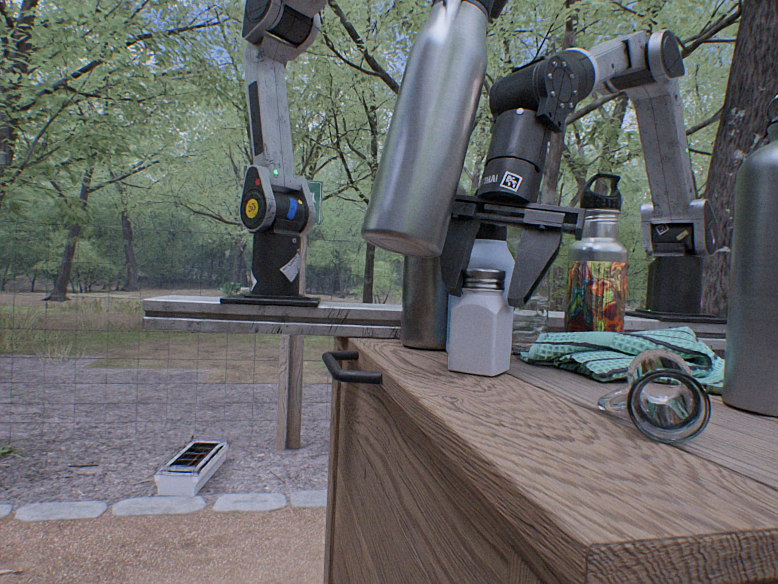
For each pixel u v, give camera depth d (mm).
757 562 190
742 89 2898
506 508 232
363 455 661
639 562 178
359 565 657
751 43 2846
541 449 271
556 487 221
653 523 191
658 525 189
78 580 1595
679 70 675
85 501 2113
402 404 417
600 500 210
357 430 711
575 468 245
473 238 513
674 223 804
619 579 177
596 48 642
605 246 618
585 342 519
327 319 717
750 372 374
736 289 389
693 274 787
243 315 706
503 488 236
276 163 743
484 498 276
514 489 226
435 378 452
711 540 185
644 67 649
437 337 615
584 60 558
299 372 2904
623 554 177
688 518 196
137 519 2005
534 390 420
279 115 761
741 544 188
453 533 341
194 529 1953
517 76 522
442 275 490
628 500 211
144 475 2434
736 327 387
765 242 367
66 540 1822
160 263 22134
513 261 580
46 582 1575
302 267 2886
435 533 376
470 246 507
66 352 5217
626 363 470
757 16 2821
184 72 7168
